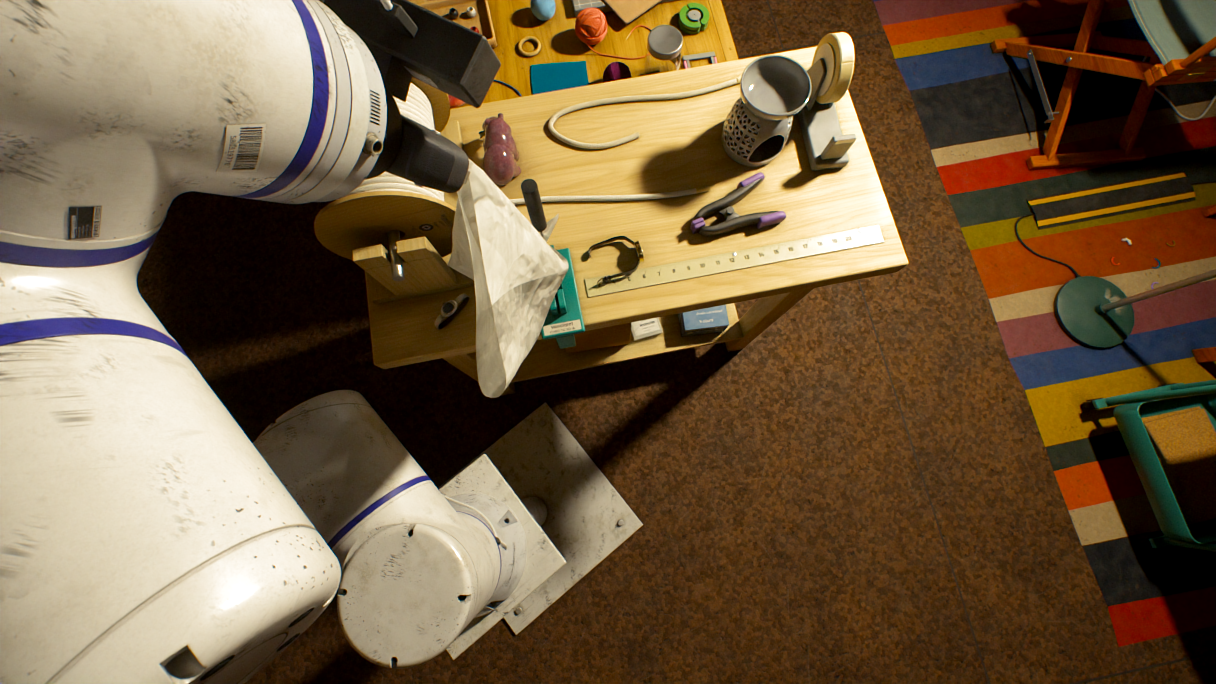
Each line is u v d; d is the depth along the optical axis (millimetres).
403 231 690
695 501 1567
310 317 1705
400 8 253
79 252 175
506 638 1484
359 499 600
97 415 154
